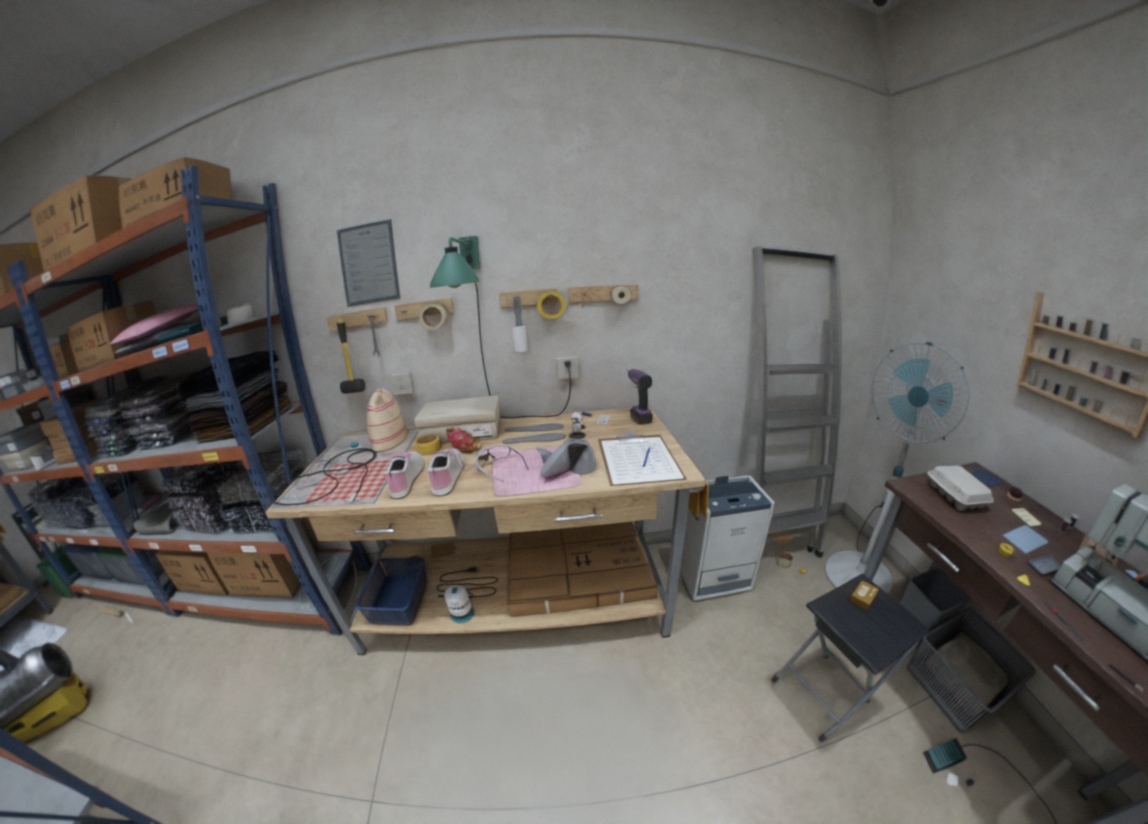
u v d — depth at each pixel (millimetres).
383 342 1532
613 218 1418
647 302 1573
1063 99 494
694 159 1331
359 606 1492
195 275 871
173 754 820
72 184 655
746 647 1434
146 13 569
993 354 1069
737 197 1406
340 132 1140
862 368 1787
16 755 288
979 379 1157
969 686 902
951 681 926
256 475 1170
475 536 1980
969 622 1175
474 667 1429
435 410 1512
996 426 1092
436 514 1171
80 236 745
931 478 1075
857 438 1968
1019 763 646
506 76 1132
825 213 1444
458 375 1628
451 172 1281
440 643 1536
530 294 1502
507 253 1441
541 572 1593
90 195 701
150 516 1337
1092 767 487
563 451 1170
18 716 586
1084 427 710
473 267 1425
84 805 388
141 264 1142
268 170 1147
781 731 1072
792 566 1830
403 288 1451
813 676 1249
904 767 815
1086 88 421
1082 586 499
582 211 1398
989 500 892
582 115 1230
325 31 919
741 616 1588
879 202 1420
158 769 745
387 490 1185
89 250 721
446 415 1452
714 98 1216
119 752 736
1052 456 841
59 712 712
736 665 1362
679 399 1769
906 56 970
